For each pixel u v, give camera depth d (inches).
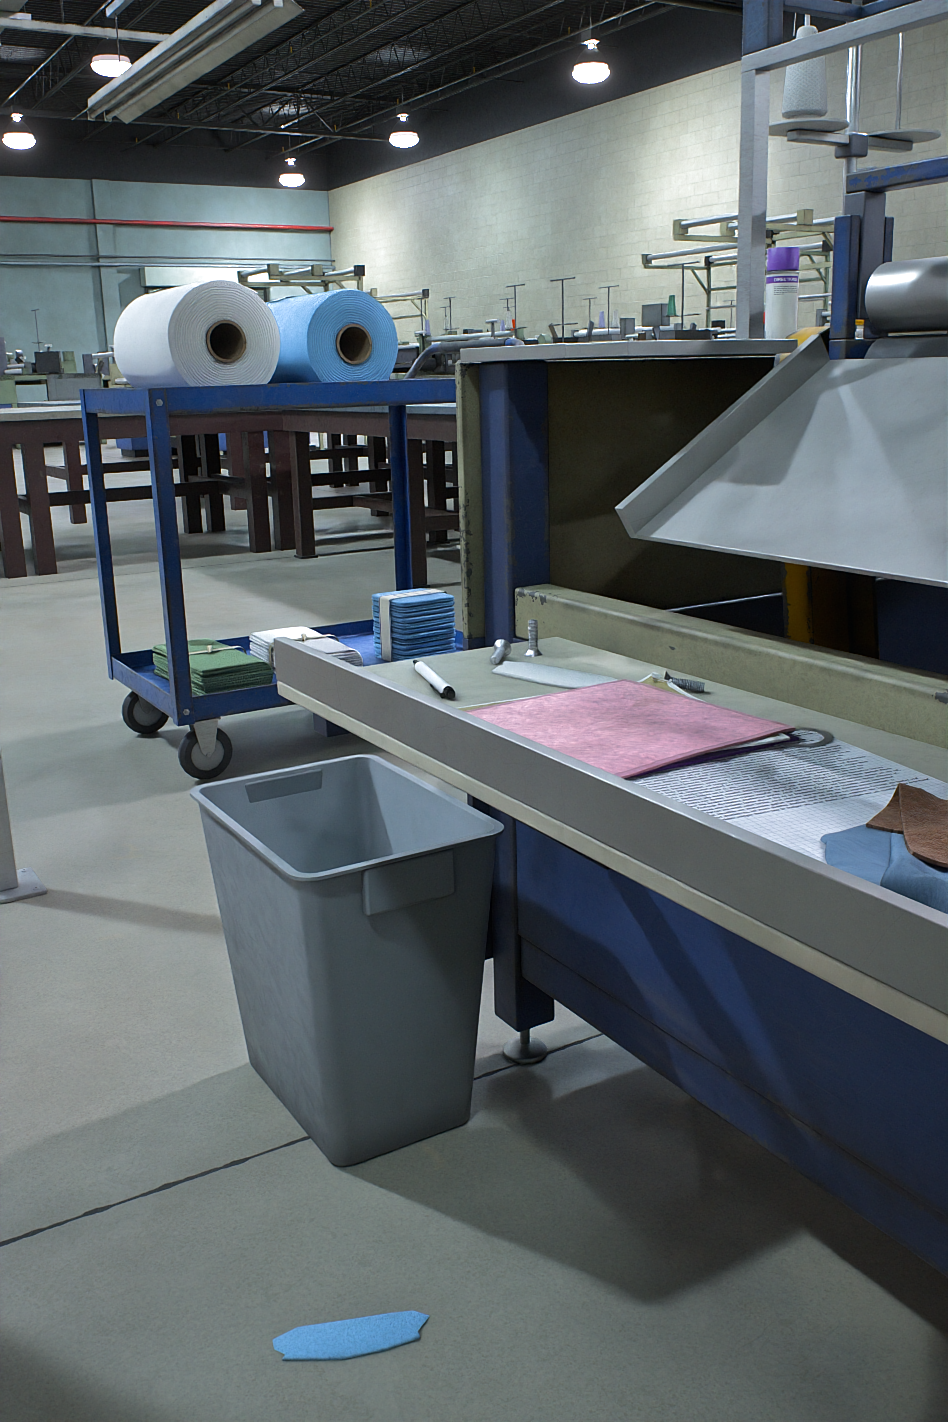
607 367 60.45
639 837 28.14
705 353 47.95
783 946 24.57
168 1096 61.95
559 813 30.86
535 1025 63.64
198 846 95.04
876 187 48.82
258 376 106.23
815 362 50.29
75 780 111.51
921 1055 40.28
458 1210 52.95
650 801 27.58
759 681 44.22
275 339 106.32
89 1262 50.30
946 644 78.86
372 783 65.55
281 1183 55.02
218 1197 54.17
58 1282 49.19
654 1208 52.73
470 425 57.23
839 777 33.57
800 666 42.37
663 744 35.73
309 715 130.78
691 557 65.72
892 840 28.53
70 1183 55.34
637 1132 58.04
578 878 56.22
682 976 50.68
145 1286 48.89
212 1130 59.05
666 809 27.13
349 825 66.02
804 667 42.22
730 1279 48.45
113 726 128.60
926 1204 41.21
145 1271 49.72
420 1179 55.07
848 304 50.20
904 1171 41.71
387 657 124.40
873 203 49.65
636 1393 43.13
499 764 33.01
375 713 39.15
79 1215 53.18
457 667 47.24
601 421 60.93
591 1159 56.15
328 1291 48.40
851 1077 43.20
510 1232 51.50
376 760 65.08
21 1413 42.86
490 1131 58.43
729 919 25.87
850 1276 48.40
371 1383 43.87
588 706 39.99
